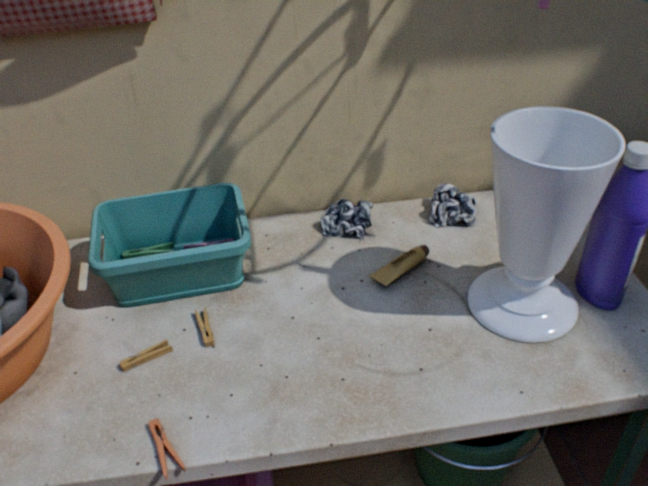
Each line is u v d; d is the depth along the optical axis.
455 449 1.060
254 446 0.775
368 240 1.084
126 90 0.981
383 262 1.038
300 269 1.031
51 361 0.893
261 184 1.121
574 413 0.814
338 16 0.962
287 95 1.027
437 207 1.129
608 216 0.857
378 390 0.836
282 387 0.845
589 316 0.926
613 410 0.824
